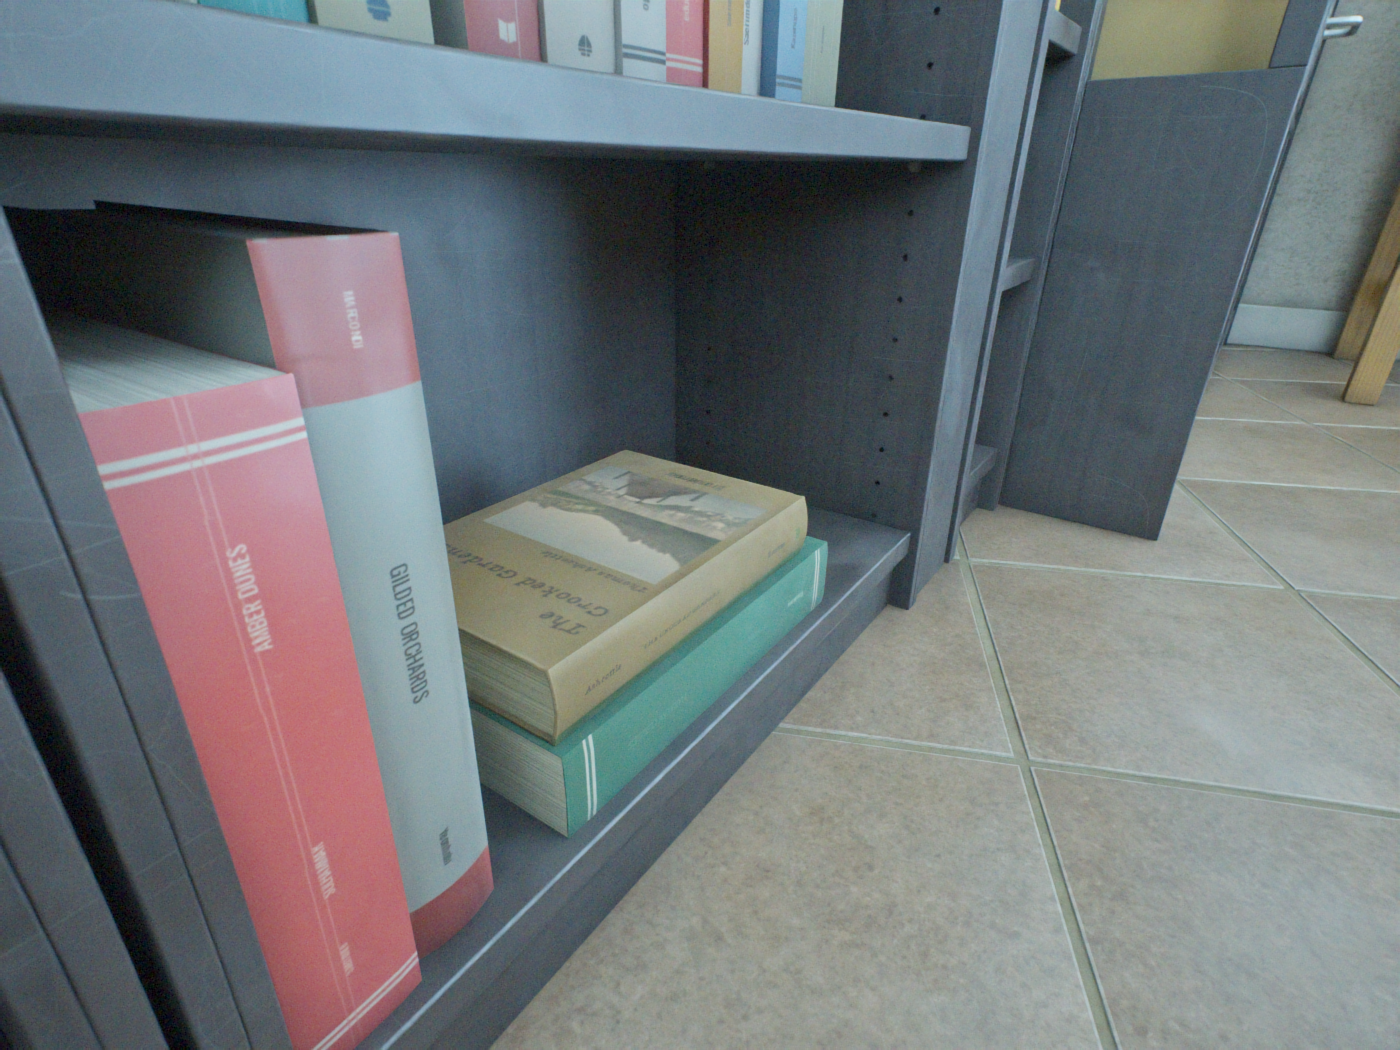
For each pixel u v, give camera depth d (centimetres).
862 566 61.6
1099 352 81.6
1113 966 39.6
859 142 40.6
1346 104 159.4
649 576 40.7
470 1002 31.4
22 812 15.9
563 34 26.8
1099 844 46.6
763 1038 36.0
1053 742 54.7
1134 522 85.4
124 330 24.4
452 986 30.1
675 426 79.1
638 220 66.5
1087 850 46.2
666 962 39.3
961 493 76.1
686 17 31.4
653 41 30.1
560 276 60.6
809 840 46.4
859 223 61.0
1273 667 63.6
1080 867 45.1
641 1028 36.3
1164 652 65.3
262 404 19.3
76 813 19.1
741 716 46.9
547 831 36.7
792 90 38.8
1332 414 129.9
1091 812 48.9
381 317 22.1
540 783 36.1
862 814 48.3
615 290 66.3
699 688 43.4
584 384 66.0
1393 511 93.2
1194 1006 37.9
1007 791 50.4
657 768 40.6
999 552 81.8
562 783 35.0
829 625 56.0
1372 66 155.7
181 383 18.9
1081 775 51.8
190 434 18.2
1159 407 80.2
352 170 45.1
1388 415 129.6
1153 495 83.4
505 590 39.2
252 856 22.4
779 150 34.4
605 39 28.4
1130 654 64.9
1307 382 149.4
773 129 33.5
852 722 56.3
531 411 61.6
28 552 14.8
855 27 56.4
